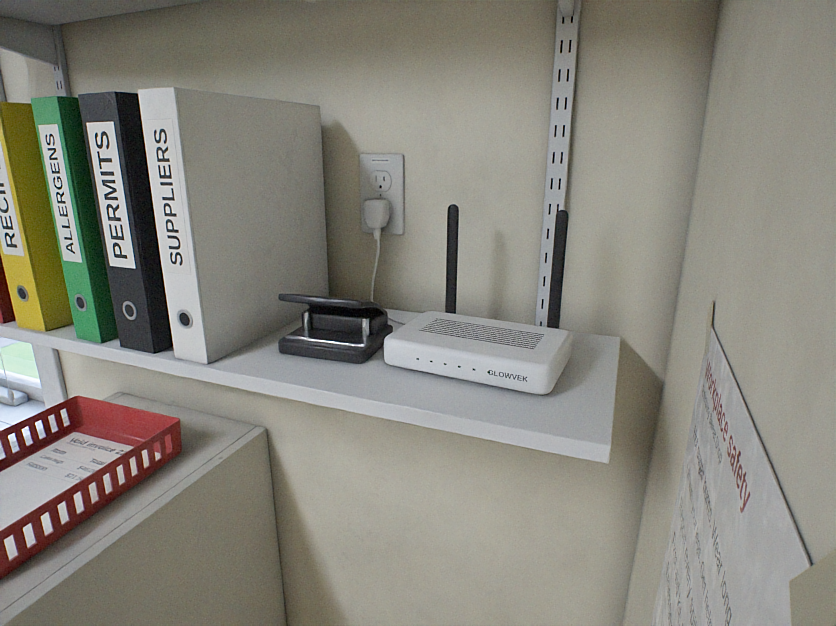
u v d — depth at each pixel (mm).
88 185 617
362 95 741
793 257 221
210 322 593
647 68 600
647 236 651
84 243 623
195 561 850
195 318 583
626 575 795
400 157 740
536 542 840
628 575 793
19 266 682
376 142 752
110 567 696
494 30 651
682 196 624
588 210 669
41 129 595
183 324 593
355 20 714
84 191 614
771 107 287
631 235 658
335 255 832
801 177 222
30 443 932
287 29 755
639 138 624
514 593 885
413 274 789
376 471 925
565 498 797
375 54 717
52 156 599
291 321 742
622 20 596
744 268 309
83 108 561
